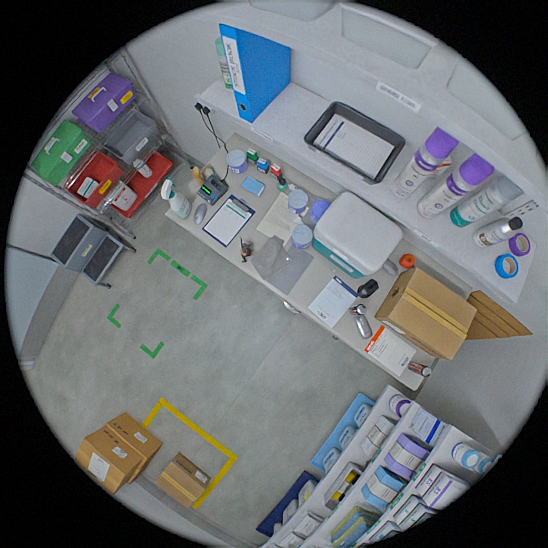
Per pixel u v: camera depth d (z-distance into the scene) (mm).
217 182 1220
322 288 1166
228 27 441
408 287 1003
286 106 745
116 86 1253
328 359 1960
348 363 1955
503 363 1233
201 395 1916
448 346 961
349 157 702
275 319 2014
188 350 1975
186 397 1912
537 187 345
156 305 2035
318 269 1181
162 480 1651
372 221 959
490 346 1410
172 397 1912
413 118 637
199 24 726
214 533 1624
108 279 2073
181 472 1667
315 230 986
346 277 1175
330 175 716
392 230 952
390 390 1495
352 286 1167
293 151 723
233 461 1826
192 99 1248
